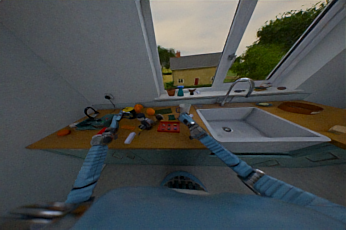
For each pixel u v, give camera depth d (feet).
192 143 1.375
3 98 1.470
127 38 1.622
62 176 2.136
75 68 2.094
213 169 2.915
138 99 2.829
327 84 2.219
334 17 1.635
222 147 0.995
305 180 2.454
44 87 1.951
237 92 2.569
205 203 0.209
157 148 1.369
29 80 1.752
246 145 1.463
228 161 0.958
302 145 1.387
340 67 1.899
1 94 1.455
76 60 1.952
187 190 0.806
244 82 2.765
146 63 1.956
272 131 1.936
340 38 1.674
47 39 1.670
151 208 0.184
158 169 3.061
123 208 0.190
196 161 2.243
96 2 1.303
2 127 1.442
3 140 1.442
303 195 0.461
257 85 2.782
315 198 0.420
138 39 1.628
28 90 1.731
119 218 0.164
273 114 1.954
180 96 2.682
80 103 2.679
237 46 2.051
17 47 1.643
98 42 1.683
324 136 1.294
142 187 0.320
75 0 1.294
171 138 1.516
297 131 1.542
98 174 0.959
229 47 2.032
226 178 2.651
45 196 1.843
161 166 3.150
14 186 1.507
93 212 0.200
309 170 2.667
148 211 0.176
